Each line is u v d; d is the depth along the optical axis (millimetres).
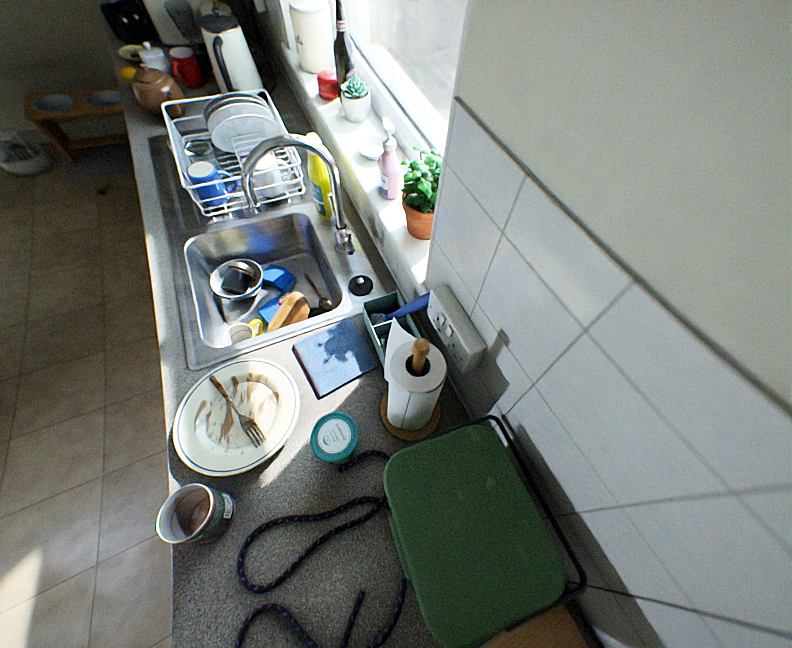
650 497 383
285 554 659
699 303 277
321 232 1079
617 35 273
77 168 2597
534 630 598
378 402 802
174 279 978
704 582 366
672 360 303
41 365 1835
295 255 1252
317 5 1124
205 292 1048
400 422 722
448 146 508
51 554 1447
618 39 273
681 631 421
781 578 300
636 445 372
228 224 1090
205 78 1517
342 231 972
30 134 2673
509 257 456
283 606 624
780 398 257
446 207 571
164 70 1474
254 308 1136
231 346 872
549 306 417
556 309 407
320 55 1203
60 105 2525
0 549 1463
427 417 714
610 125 294
